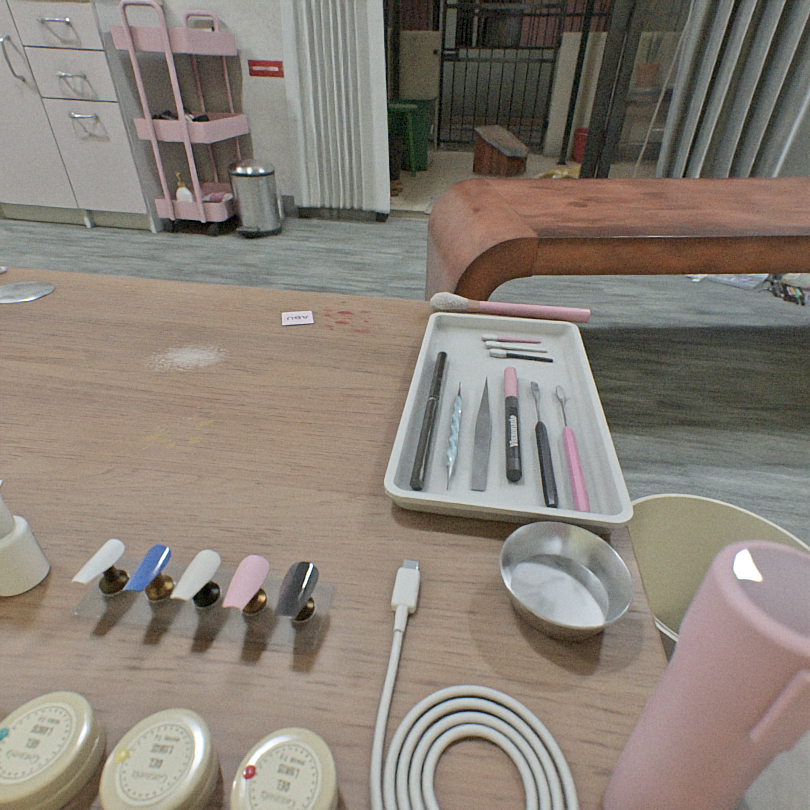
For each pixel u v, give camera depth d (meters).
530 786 0.183
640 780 0.154
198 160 2.574
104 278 0.597
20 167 2.246
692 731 0.130
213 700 0.209
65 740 0.180
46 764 0.174
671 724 0.136
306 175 2.484
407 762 0.189
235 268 1.969
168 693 0.211
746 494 0.973
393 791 0.182
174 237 2.284
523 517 0.281
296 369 0.432
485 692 0.209
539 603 0.243
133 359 0.440
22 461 0.328
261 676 0.217
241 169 2.173
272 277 1.897
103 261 1.995
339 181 2.506
